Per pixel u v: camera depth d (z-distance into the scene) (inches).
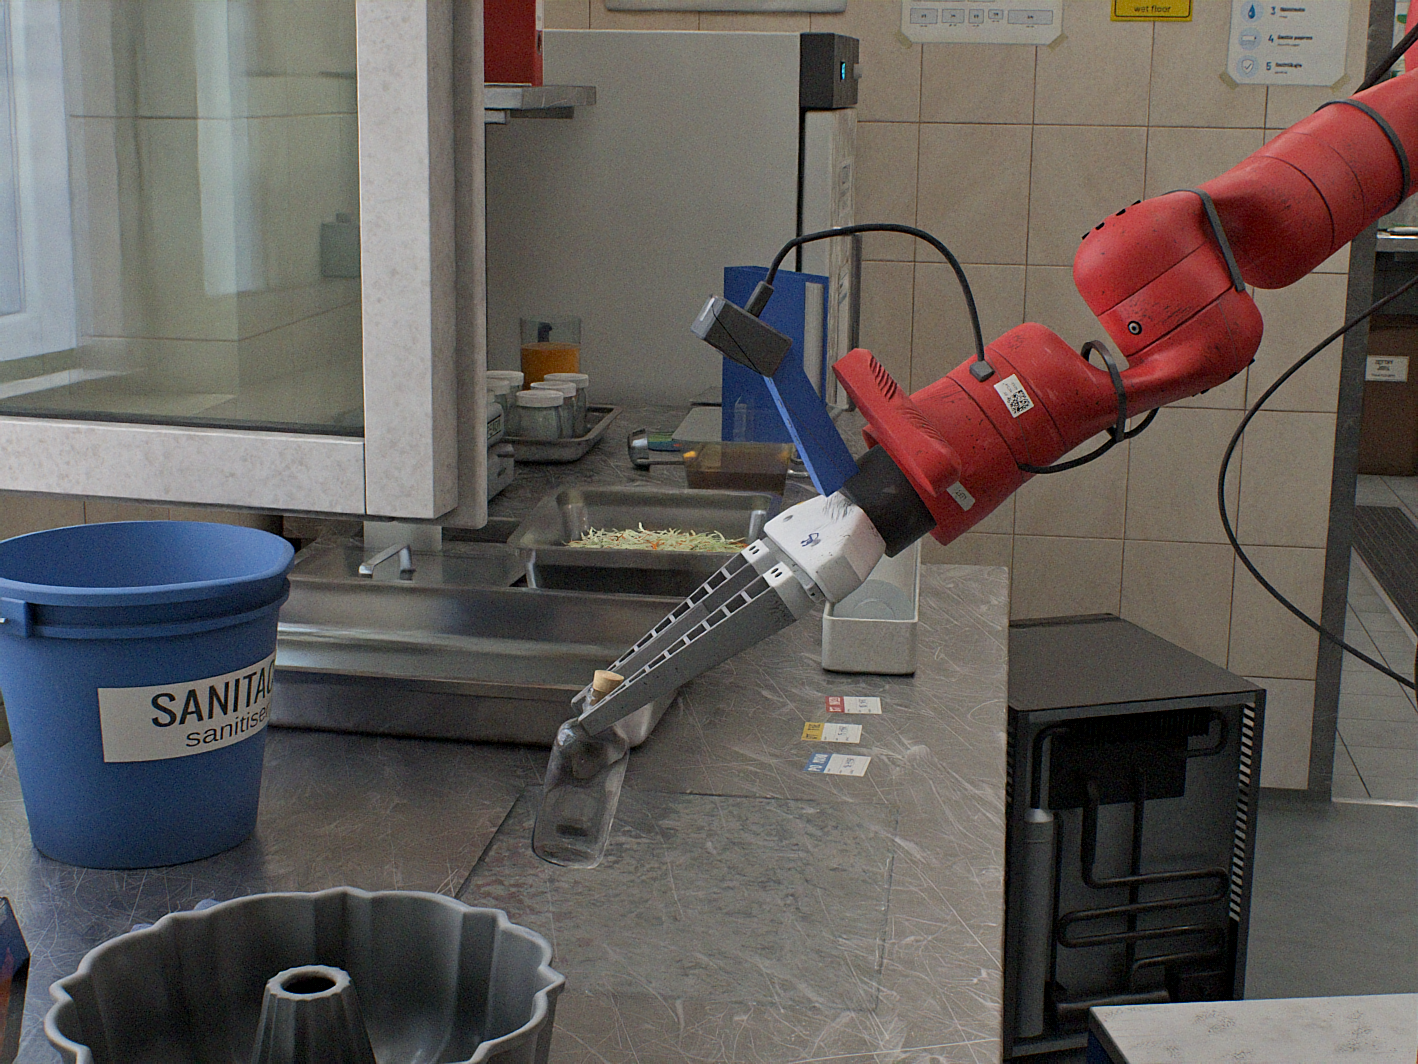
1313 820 160.71
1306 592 159.65
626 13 158.04
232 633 57.92
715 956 53.43
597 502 93.30
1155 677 121.18
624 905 56.62
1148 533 160.48
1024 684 119.40
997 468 41.64
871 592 90.72
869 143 157.41
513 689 68.51
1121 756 119.92
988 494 41.82
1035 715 114.88
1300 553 159.10
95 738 57.18
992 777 67.42
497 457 105.52
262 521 104.18
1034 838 116.75
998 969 52.91
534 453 115.46
